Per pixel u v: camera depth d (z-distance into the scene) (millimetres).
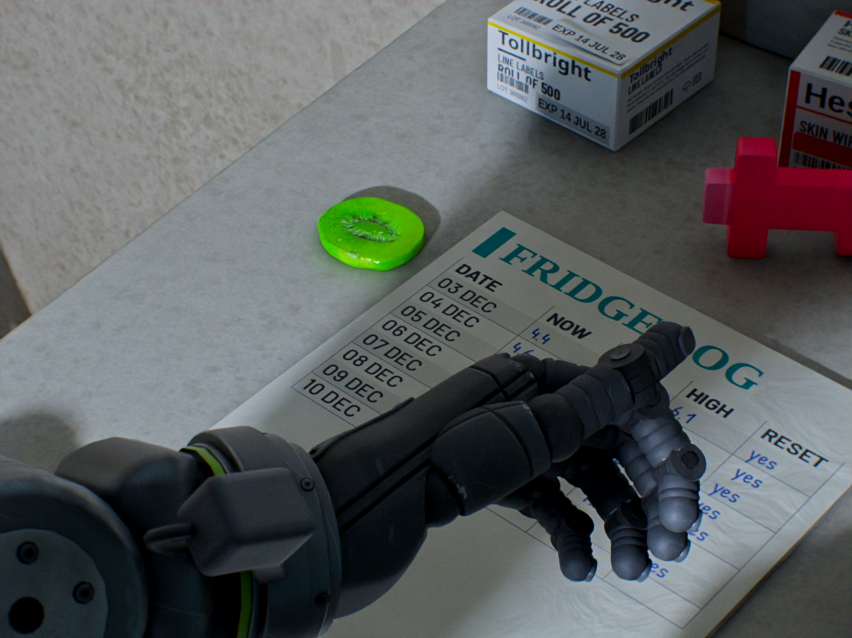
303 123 930
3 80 1433
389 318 817
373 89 951
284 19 1206
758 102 939
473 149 912
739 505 733
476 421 534
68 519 467
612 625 690
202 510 435
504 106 939
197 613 491
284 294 835
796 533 722
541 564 712
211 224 872
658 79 909
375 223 861
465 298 826
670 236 861
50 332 818
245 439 514
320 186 892
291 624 502
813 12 941
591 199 882
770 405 774
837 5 930
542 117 931
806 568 713
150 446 503
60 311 828
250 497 437
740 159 815
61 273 1532
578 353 799
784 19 954
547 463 538
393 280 841
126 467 488
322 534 506
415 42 982
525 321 814
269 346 810
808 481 742
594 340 805
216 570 436
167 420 777
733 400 777
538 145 914
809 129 868
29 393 790
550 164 903
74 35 1349
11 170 1494
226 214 877
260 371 798
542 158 906
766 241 842
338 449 528
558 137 919
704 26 921
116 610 474
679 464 565
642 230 865
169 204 1390
